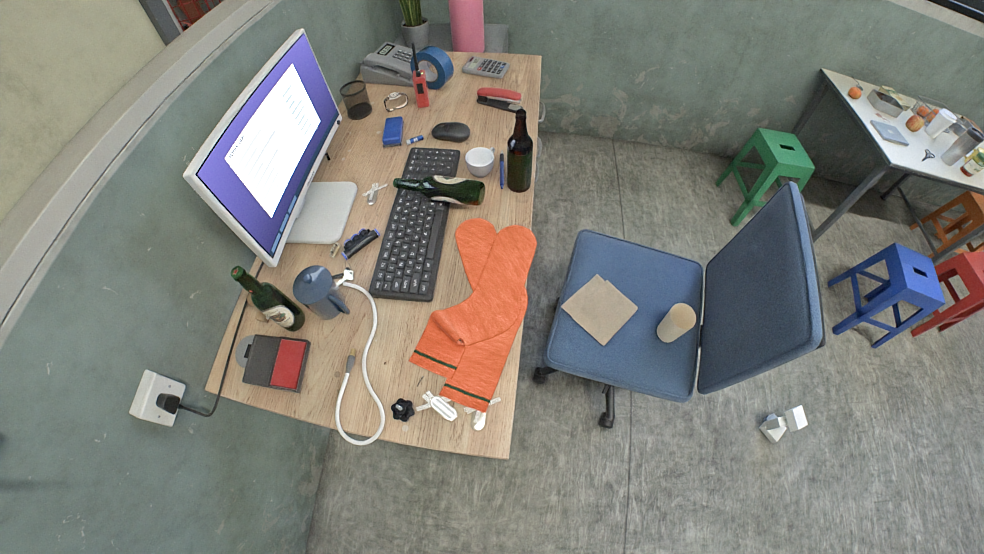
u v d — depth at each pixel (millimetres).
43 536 292
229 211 540
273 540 868
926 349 1290
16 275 293
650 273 1087
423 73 1026
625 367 938
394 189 926
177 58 507
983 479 925
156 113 487
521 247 822
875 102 1167
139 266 497
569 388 1363
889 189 1776
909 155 1017
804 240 621
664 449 1217
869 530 929
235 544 704
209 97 604
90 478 377
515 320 733
